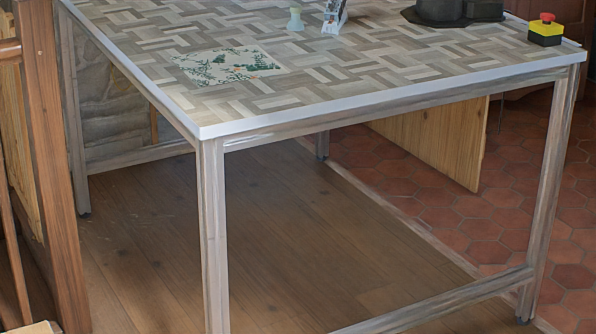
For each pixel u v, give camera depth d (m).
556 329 2.513
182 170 3.428
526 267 2.446
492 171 3.469
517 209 3.186
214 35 2.150
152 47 2.063
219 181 1.727
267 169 3.449
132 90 3.405
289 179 3.375
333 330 2.513
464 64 1.992
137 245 2.913
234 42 2.101
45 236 2.291
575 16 3.897
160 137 3.707
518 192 3.308
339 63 1.975
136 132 3.496
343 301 2.646
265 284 2.723
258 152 3.588
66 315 2.387
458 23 2.260
